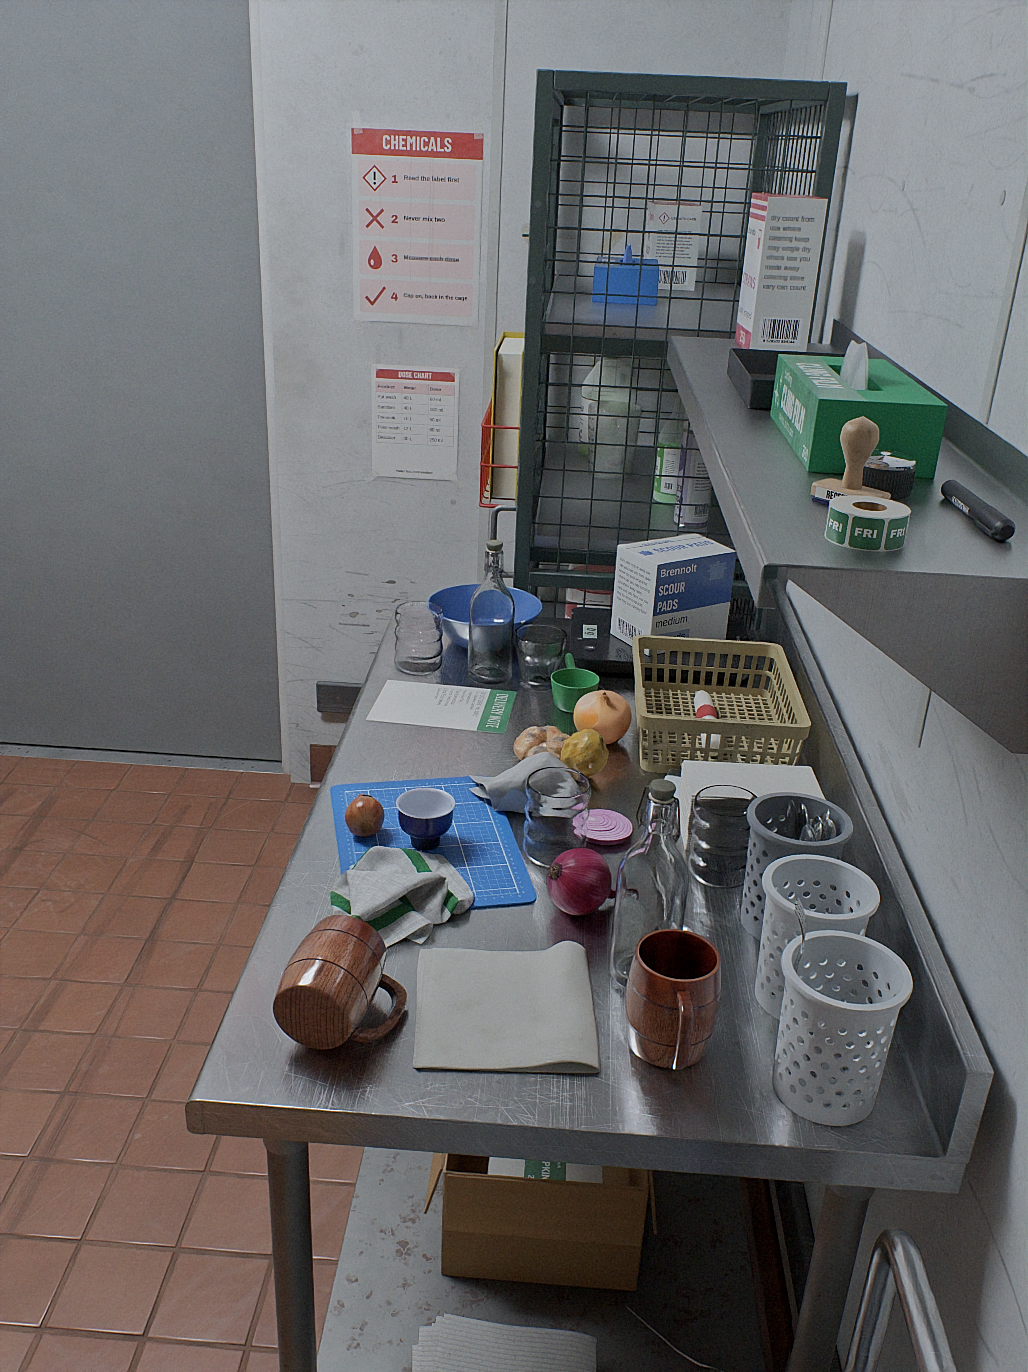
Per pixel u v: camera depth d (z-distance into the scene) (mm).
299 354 2894
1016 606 939
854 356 1213
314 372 2909
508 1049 1132
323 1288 1914
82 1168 2114
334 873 1402
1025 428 1071
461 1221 1611
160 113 2788
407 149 2686
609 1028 1175
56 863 2979
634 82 1835
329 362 2897
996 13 1220
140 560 3260
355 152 2696
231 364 3022
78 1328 1833
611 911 1355
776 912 1159
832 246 1951
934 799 1258
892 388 1167
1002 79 1189
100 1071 2332
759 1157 1053
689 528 2254
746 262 1815
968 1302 1074
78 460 3153
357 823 1448
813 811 1332
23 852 3019
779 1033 1088
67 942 2694
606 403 2661
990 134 1215
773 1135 1056
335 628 3190
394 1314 1633
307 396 2935
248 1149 2169
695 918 1349
